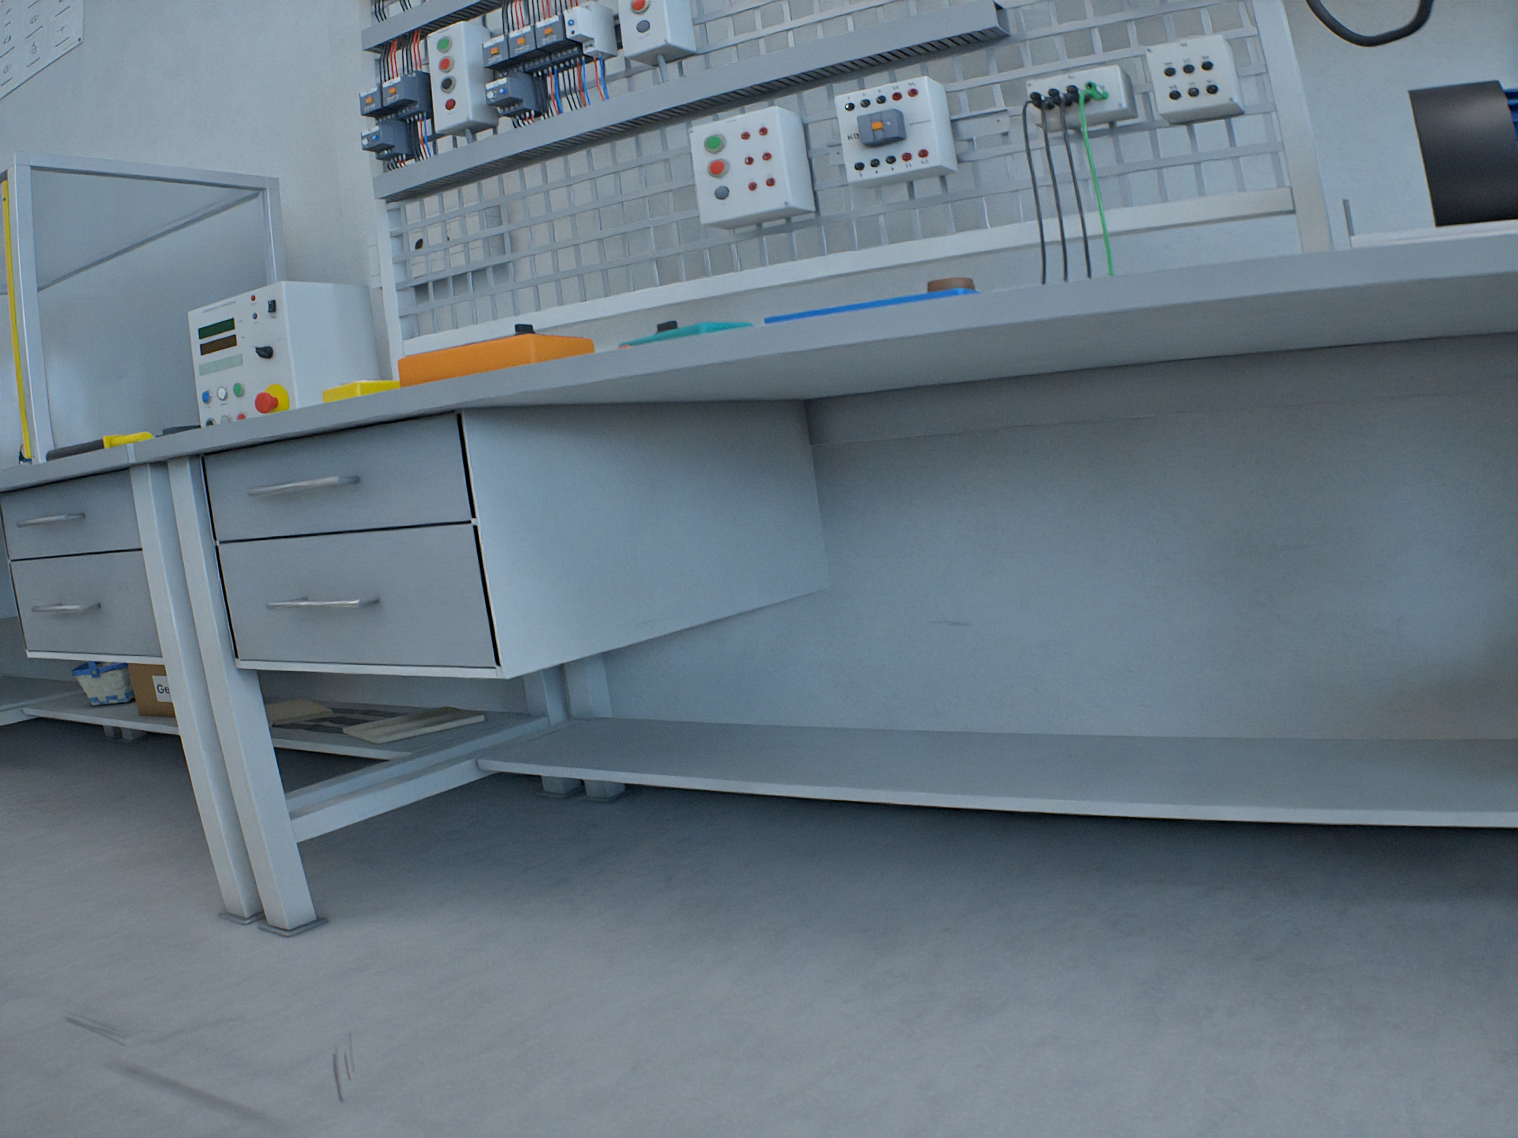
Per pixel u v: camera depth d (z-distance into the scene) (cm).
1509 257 65.6
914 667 185.9
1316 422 149.1
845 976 127.3
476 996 128.8
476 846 187.5
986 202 166.6
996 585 176.6
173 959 142.6
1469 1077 86.7
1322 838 151.3
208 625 146.9
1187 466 159.1
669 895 158.6
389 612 129.8
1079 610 170.6
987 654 179.2
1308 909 128.9
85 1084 106.6
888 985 123.8
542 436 128.6
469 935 148.3
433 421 121.3
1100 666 170.4
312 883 172.8
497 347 125.2
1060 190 160.8
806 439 175.5
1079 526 168.5
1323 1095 88.9
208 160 256.4
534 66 148.9
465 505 120.9
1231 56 108.8
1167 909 135.3
